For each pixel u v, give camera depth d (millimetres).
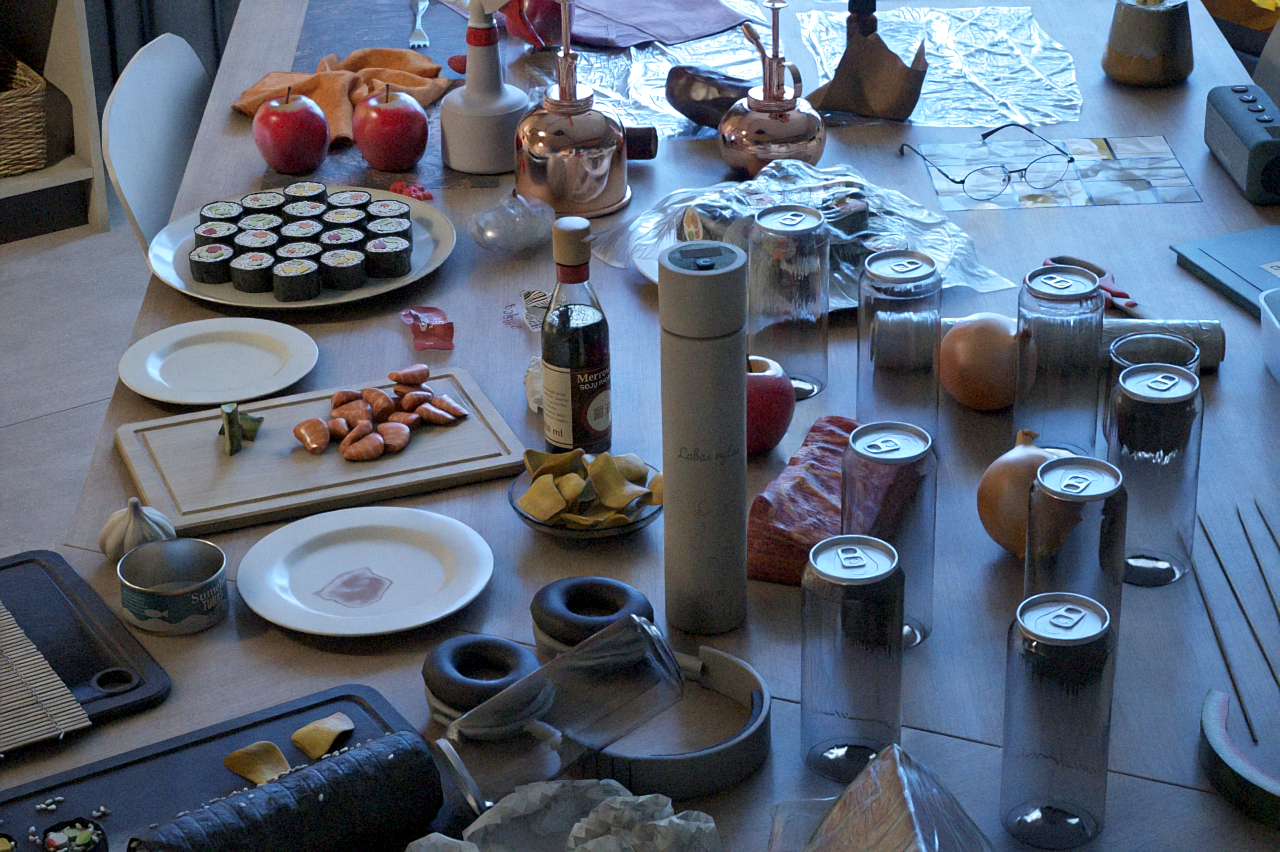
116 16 4877
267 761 1823
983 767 1827
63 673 1937
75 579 2054
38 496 3808
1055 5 3219
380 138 2758
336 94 2904
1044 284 2144
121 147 2811
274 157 2770
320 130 2770
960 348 2253
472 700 1845
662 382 1915
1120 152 2801
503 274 2560
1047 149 2812
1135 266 2548
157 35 4933
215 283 2530
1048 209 2673
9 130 4506
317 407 2294
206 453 2224
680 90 2872
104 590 2056
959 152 2810
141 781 1815
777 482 2072
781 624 1994
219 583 2004
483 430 2251
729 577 1966
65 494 3812
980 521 2124
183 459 2216
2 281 4464
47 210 4621
